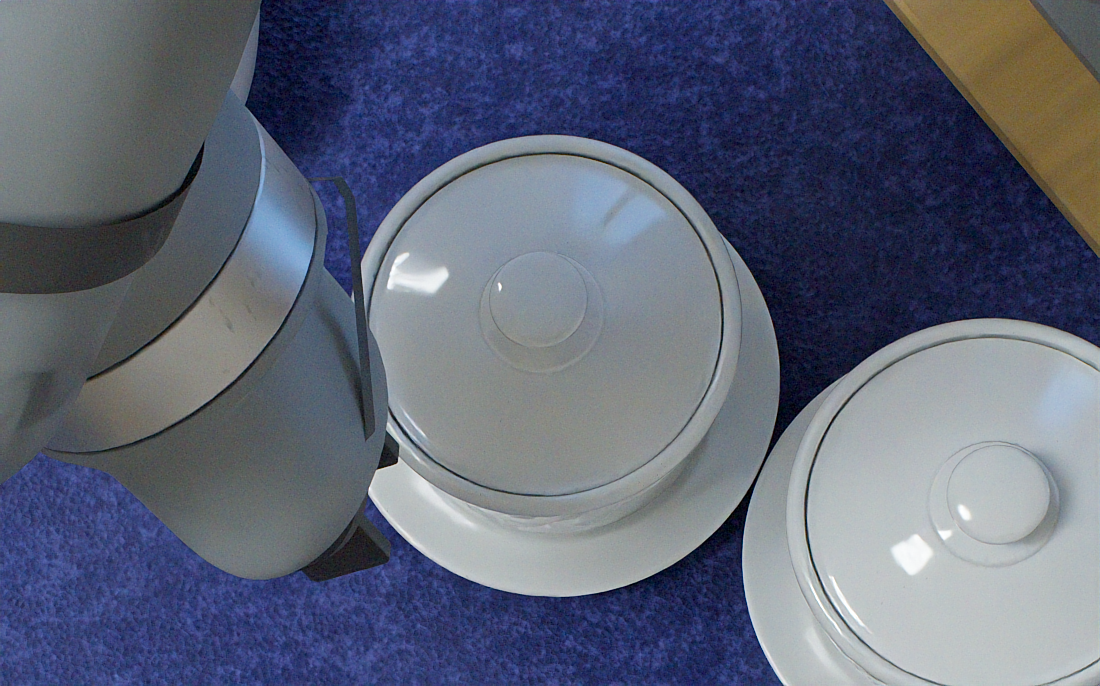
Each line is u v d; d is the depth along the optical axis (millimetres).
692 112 803
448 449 720
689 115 803
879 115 798
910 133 796
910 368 712
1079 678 695
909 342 711
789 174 798
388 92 808
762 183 798
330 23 813
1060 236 788
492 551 778
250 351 570
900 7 791
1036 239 789
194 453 582
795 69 802
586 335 710
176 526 605
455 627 784
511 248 717
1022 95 783
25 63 415
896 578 700
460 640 784
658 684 780
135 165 439
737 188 798
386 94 808
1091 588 696
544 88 807
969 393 704
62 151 428
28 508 804
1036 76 783
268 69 812
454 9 812
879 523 701
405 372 722
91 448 580
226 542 604
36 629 798
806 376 786
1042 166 780
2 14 411
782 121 800
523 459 716
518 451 716
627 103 805
